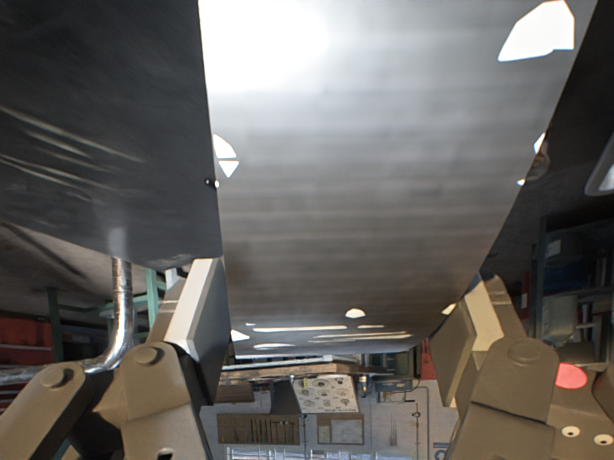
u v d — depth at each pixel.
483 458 0.057
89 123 0.229
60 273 2.860
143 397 0.077
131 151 0.255
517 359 0.073
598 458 0.078
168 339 0.089
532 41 0.055
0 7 0.166
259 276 0.077
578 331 3.932
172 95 0.210
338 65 0.054
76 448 0.092
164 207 0.331
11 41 0.180
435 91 0.057
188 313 0.094
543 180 1.871
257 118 0.057
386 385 4.895
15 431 0.075
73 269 2.785
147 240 0.399
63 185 0.292
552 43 0.055
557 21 0.054
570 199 2.090
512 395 0.069
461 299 0.088
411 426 5.101
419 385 4.991
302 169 0.062
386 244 0.073
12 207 0.322
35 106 0.216
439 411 4.919
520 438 0.058
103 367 0.544
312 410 2.909
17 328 3.980
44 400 0.080
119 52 0.185
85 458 0.095
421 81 0.056
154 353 0.083
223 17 0.051
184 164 0.271
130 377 0.081
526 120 0.060
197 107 0.219
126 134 0.239
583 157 0.293
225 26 0.051
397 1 0.051
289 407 3.106
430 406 4.961
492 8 0.053
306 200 0.065
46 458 0.075
